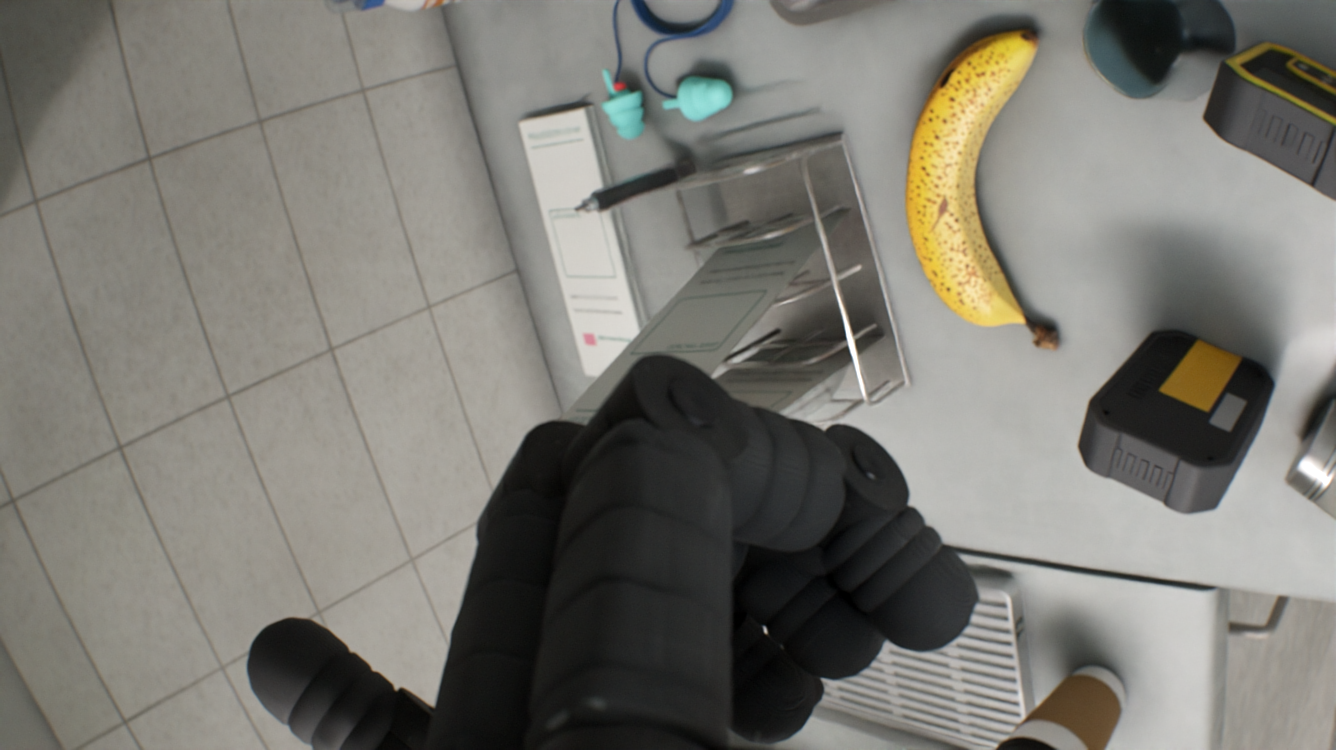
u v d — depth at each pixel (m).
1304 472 0.398
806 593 0.125
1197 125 0.423
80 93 0.611
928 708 0.730
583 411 0.564
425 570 0.843
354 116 0.776
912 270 0.589
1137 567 0.547
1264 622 0.727
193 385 0.694
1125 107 0.448
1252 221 0.421
